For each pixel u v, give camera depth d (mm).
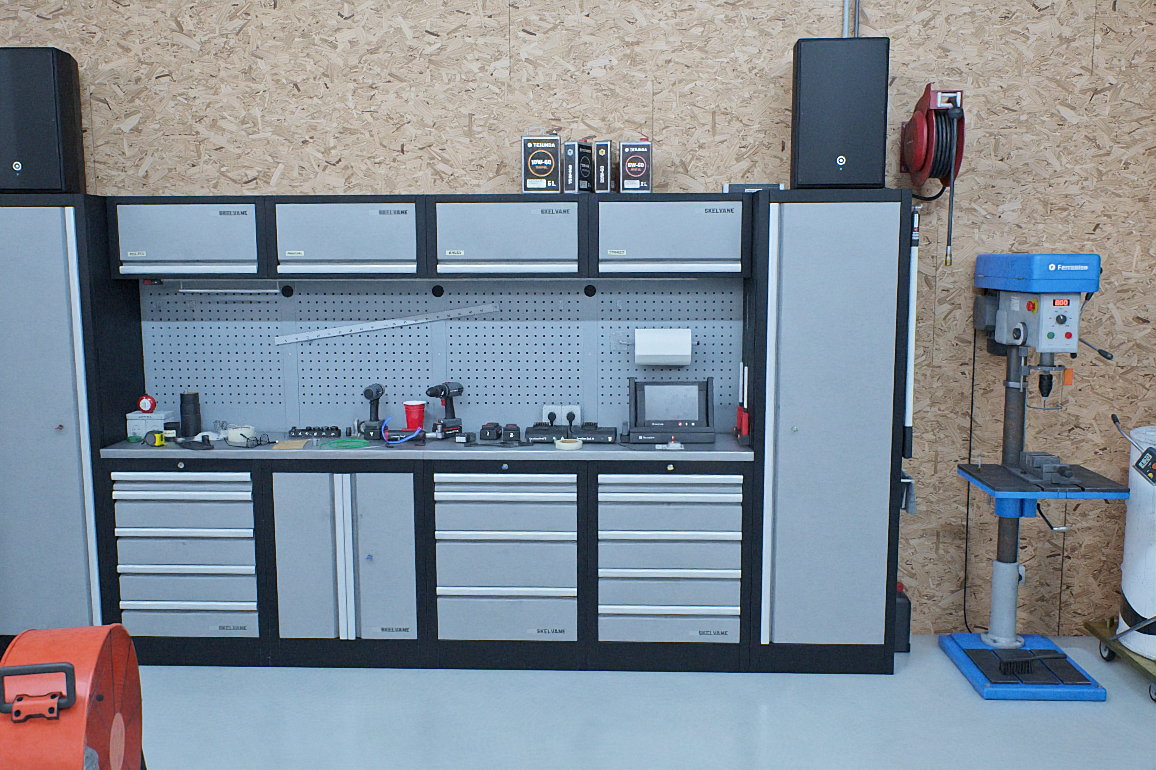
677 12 4406
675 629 4286
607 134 4484
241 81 4515
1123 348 4521
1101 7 4337
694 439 4347
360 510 4270
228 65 4508
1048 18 4351
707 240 4249
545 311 4562
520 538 4249
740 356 4555
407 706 3993
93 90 4544
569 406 4576
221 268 4331
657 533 4224
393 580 4305
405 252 4304
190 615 4360
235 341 4633
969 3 4355
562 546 4257
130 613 4371
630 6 4410
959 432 4597
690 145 4477
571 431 4557
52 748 2477
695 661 4302
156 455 4269
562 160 4506
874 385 4120
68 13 4505
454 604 4308
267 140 4544
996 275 4191
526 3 4425
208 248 4333
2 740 2464
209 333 4633
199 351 4646
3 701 2477
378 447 4291
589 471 4211
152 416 4487
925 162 4164
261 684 4203
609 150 4268
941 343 4548
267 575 4323
